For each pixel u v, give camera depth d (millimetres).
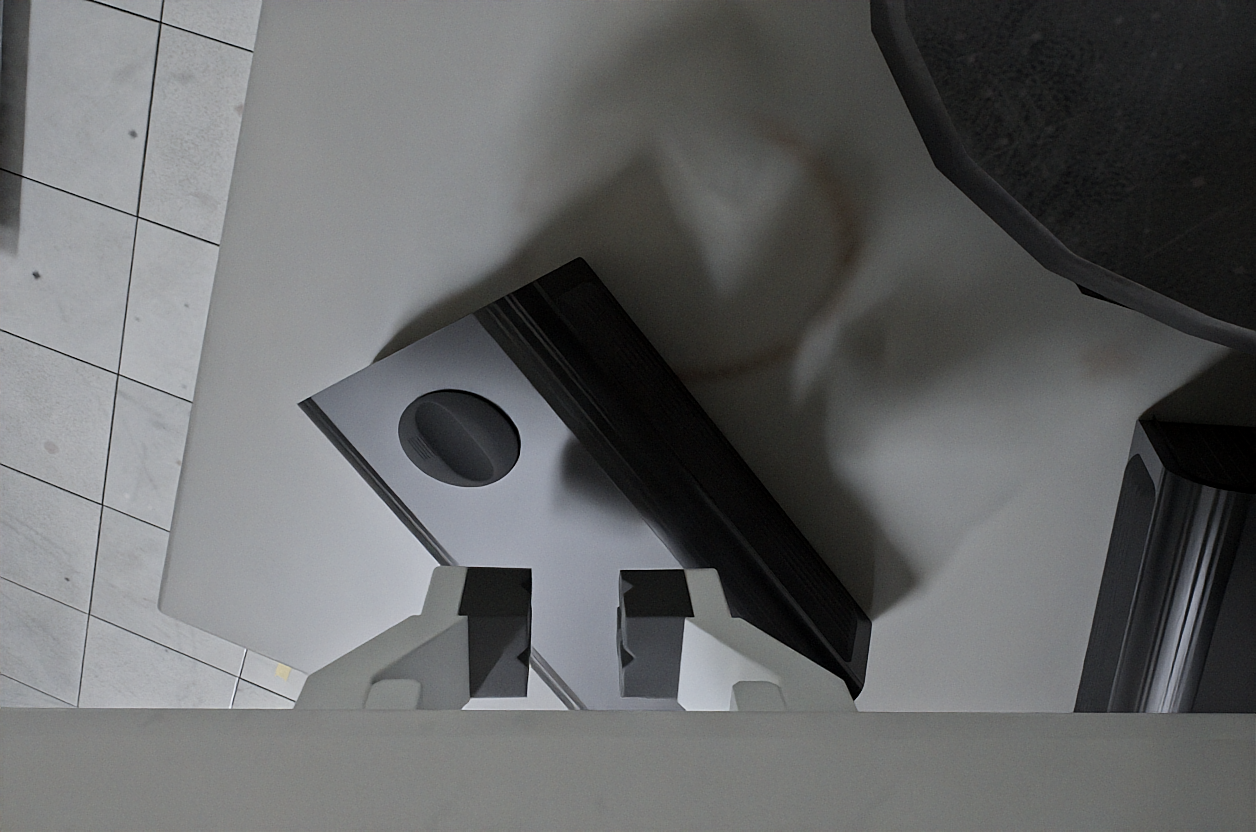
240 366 217
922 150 157
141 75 1204
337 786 91
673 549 167
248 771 92
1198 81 107
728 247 173
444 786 91
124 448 1502
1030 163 115
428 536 182
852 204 163
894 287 168
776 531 182
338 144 186
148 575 1618
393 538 227
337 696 115
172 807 88
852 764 96
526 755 96
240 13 1130
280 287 205
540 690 235
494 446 166
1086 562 180
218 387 222
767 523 180
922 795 92
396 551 228
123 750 95
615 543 170
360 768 93
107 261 1349
